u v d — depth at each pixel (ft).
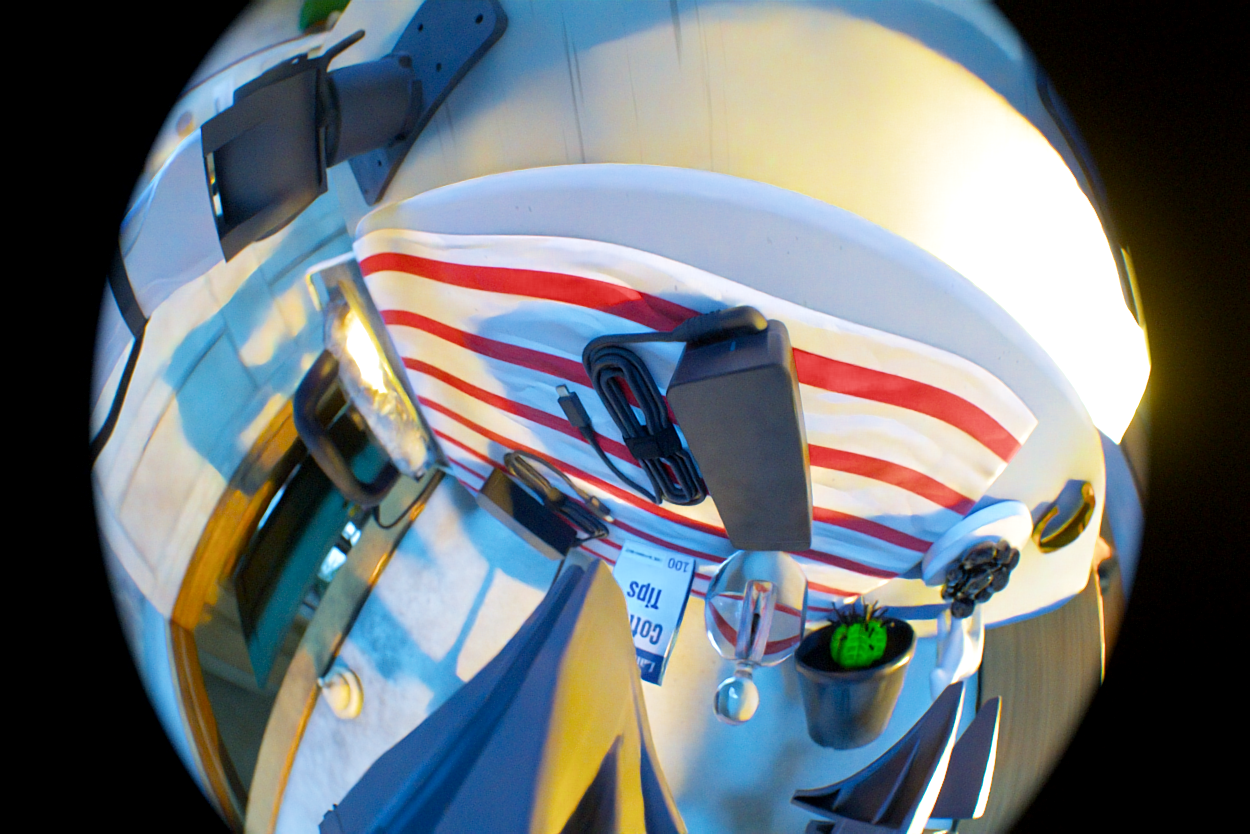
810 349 0.338
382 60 0.232
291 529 3.011
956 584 0.347
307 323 2.462
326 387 0.745
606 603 0.201
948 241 0.238
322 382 0.720
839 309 0.294
